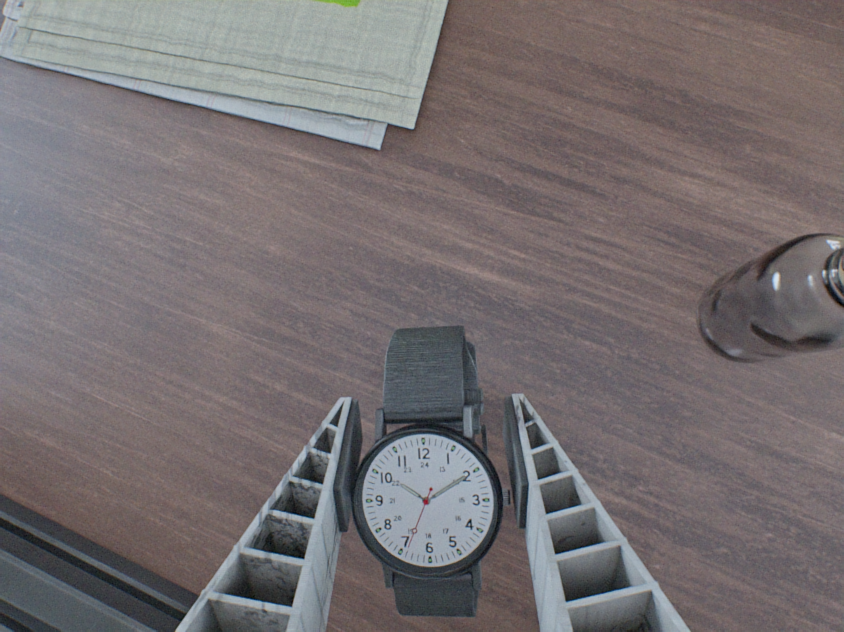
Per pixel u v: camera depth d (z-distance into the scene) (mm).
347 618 240
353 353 260
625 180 262
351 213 272
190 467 258
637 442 241
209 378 264
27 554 223
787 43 266
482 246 263
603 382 247
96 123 294
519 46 279
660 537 234
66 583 215
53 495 261
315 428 255
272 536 117
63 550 240
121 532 255
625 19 276
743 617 226
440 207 268
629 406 244
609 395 246
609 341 250
